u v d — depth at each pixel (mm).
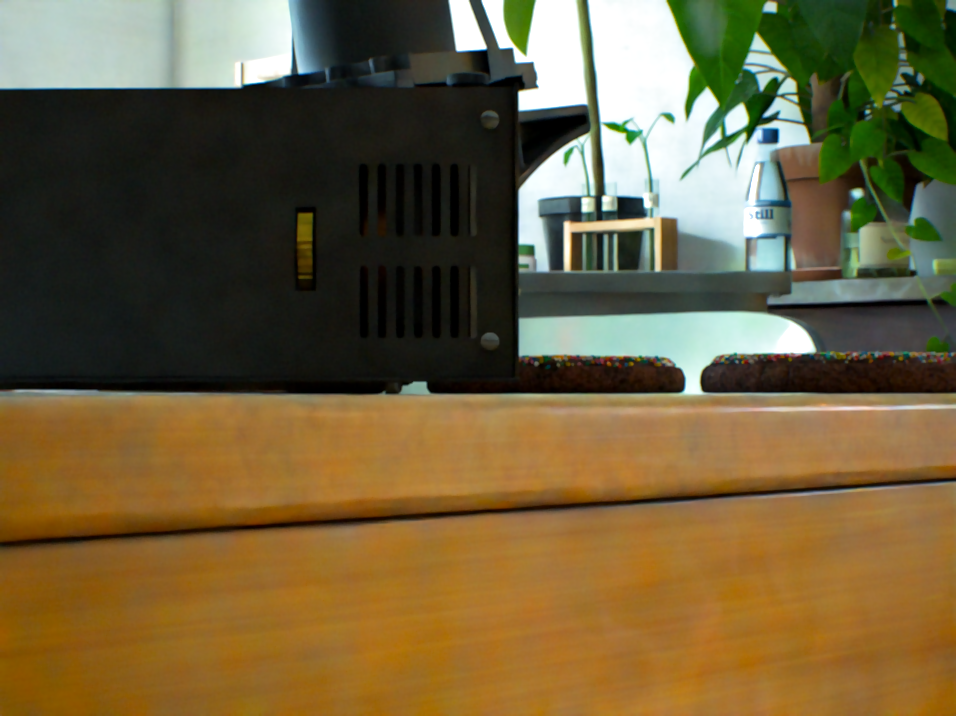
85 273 592
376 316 592
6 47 3956
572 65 3634
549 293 2209
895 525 540
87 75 4103
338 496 375
